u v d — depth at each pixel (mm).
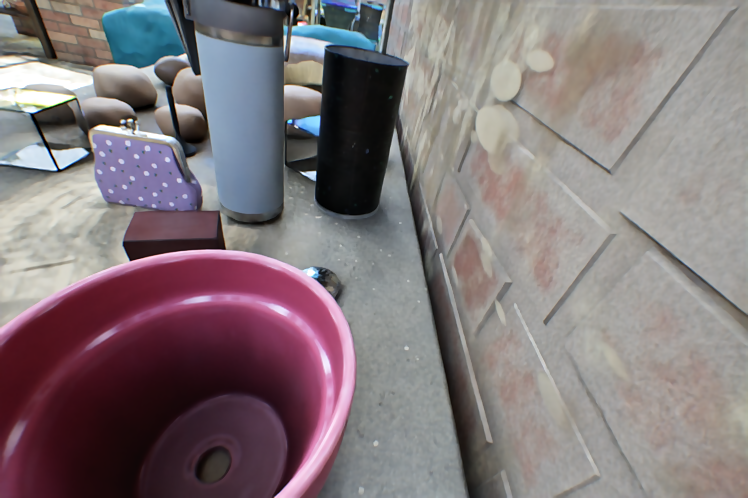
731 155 113
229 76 293
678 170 130
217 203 428
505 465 222
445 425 250
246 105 310
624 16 170
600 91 179
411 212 503
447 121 462
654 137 145
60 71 2927
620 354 144
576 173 191
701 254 118
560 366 184
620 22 172
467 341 308
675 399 119
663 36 146
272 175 373
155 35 1561
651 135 147
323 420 148
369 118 368
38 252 311
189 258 171
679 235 126
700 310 115
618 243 156
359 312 324
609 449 147
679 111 135
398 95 374
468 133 372
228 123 320
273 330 198
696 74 131
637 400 134
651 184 141
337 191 428
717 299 113
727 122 116
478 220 319
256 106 315
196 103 602
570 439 168
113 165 355
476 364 284
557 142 213
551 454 180
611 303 152
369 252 404
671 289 126
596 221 169
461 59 434
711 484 106
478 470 257
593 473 152
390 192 542
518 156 256
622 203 157
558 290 191
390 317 326
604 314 155
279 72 316
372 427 239
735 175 111
